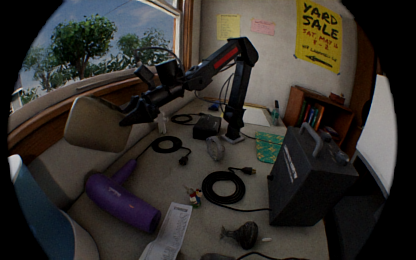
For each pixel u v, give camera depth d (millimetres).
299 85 1023
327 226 736
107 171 411
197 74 367
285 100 1144
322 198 184
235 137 605
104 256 172
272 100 1190
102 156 417
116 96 422
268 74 1082
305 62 892
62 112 213
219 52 383
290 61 946
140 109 303
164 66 310
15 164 51
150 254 185
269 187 360
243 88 494
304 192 191
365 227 371
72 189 283
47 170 197
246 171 434
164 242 238
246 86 497
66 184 262
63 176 253
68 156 273
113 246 202
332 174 156
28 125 119
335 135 861
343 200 721
